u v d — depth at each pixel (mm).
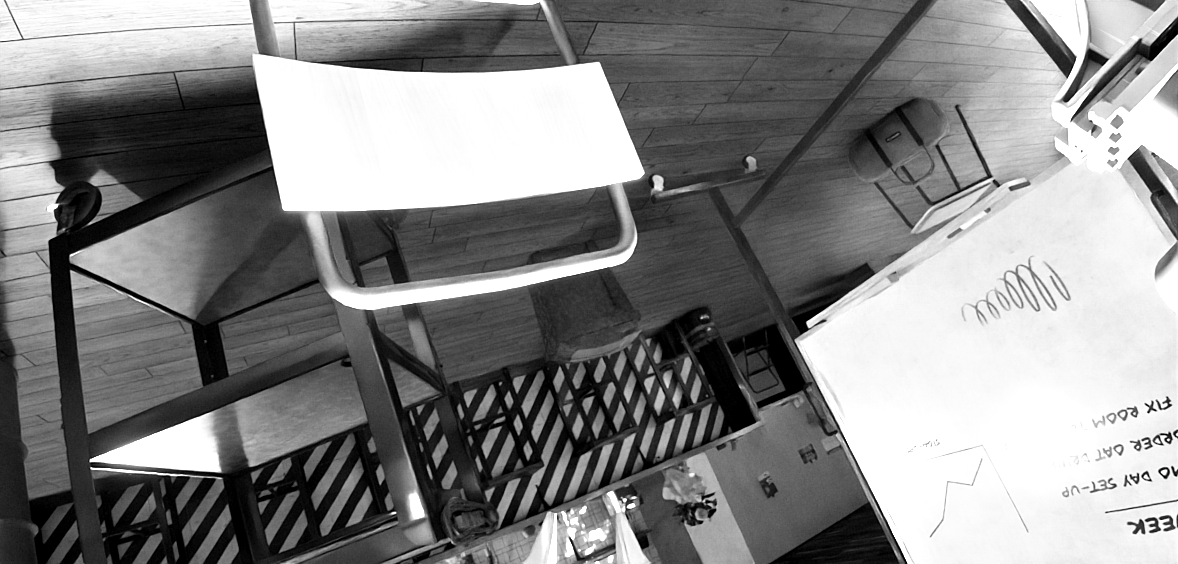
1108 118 266
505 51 1464
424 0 1230
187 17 1036
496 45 1434
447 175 622
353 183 556
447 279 589
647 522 7293
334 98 577
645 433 4764
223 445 1299
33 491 2802
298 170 524
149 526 3296
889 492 1960
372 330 1104
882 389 1878
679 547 7294
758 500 6724
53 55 974
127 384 2215
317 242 529
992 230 1403
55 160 1178
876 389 1902
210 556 3351
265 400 1151
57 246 1183
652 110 1966
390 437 1034
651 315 4475
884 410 1892
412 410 3827
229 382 1078
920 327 1681
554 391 4584
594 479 4443
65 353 1106
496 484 3986
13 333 1625
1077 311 1260
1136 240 1109
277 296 1721
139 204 1208
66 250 1179
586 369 4789
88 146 1187
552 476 4339
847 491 7227
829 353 2062
